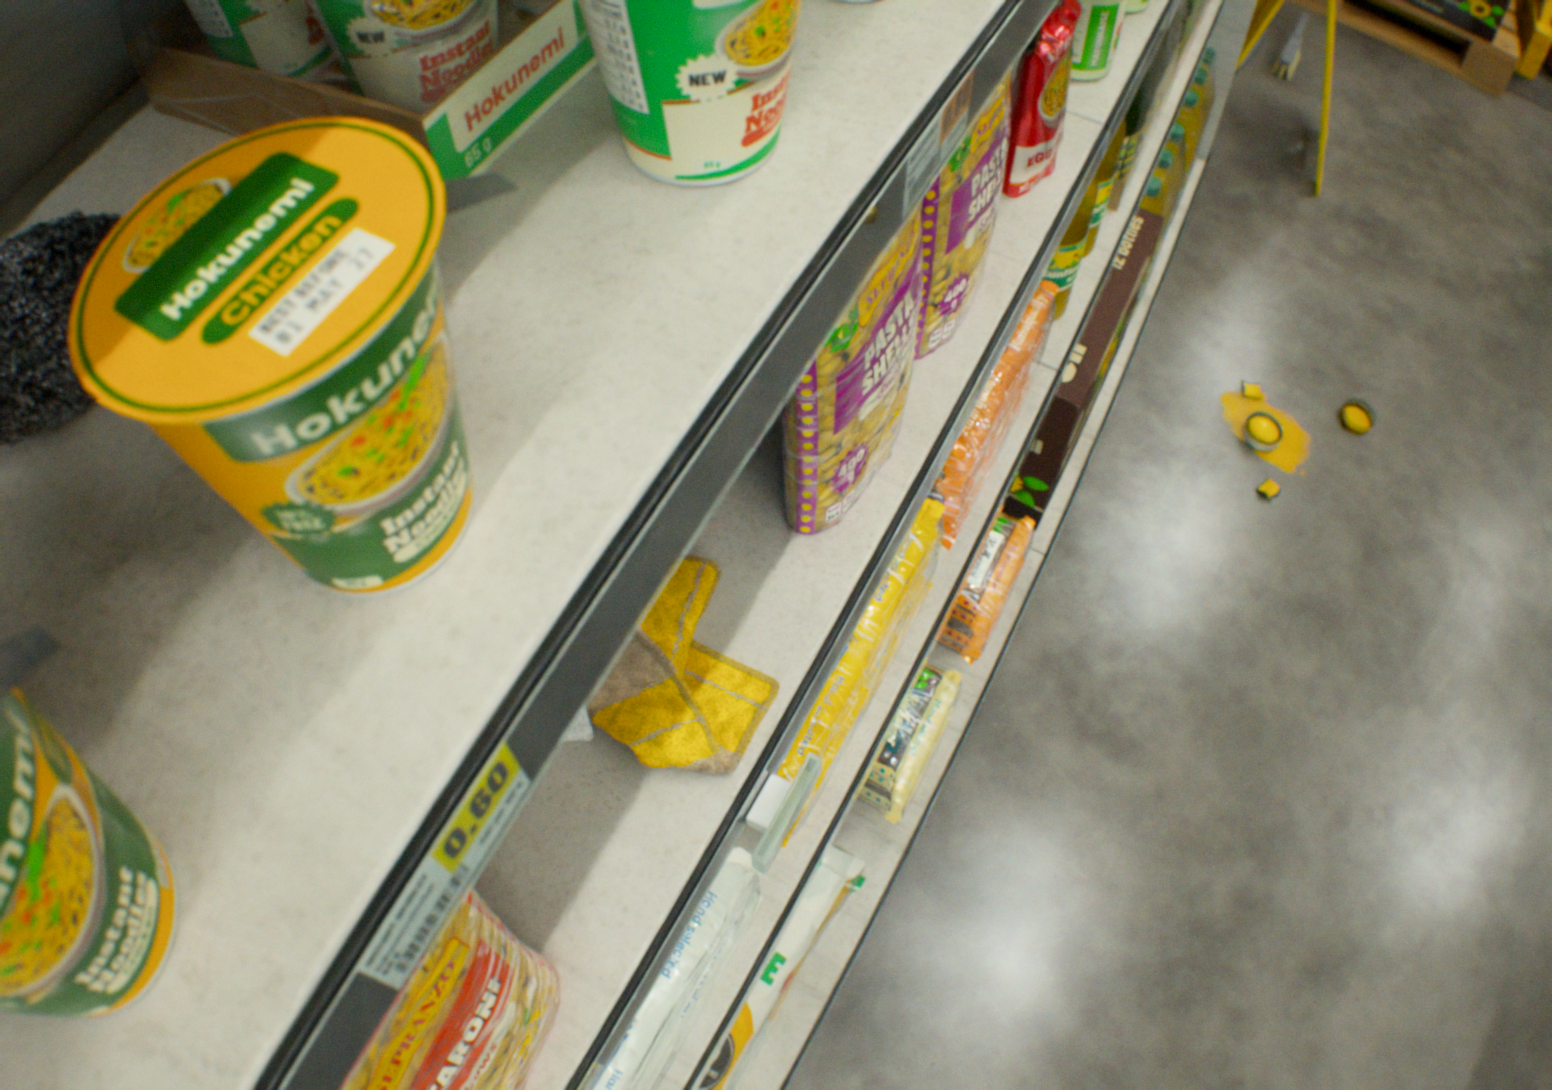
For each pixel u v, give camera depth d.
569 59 0.394
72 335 0.203
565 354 0.332
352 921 0.244
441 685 0.275
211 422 0.197
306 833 0.254
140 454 0.317
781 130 0.387
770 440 0.734
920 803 1.316
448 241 0.360
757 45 0.318
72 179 0.397
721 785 0.612
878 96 0.398
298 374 0.194
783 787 0.633
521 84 0.374
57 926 0.181
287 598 0.289
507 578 0.292
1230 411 1.799
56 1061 0.219
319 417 0.210
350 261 0.210
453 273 0.352
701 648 0.650
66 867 0.184
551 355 0.332
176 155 0.398
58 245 0.325
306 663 0.279
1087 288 1.268
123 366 0.198
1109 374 1.661
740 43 0.313
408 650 0.281
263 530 0.252
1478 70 2.359
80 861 0.190
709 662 0.646
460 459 0.278
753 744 0.624
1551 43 2.400
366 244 0.212
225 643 0.282
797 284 0.347
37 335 0.309
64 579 0.293
